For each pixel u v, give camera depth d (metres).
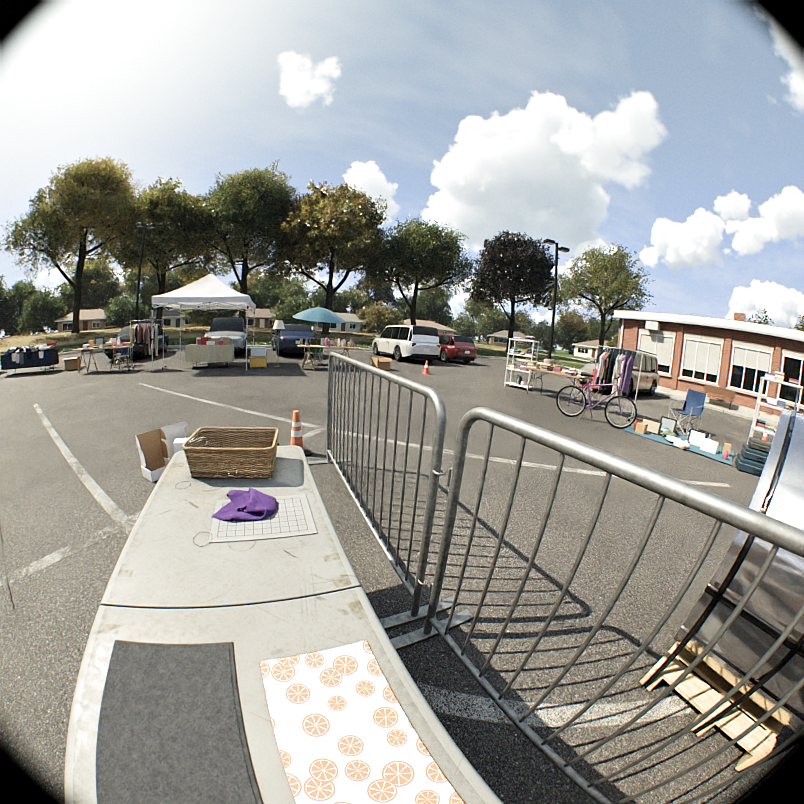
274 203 23.379
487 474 2.877
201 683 0.278
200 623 0.399
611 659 0.822
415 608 1.187
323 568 0.630
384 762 0.213
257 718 0.252
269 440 1.207
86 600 0.758
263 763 0.179
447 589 1.403
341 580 0.598
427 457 3.238
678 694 0.495
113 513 1.469
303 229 22.723
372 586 1.401
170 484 0.858
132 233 15.306
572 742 0.491
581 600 1.234
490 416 0.784
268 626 0.440
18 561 0.657
